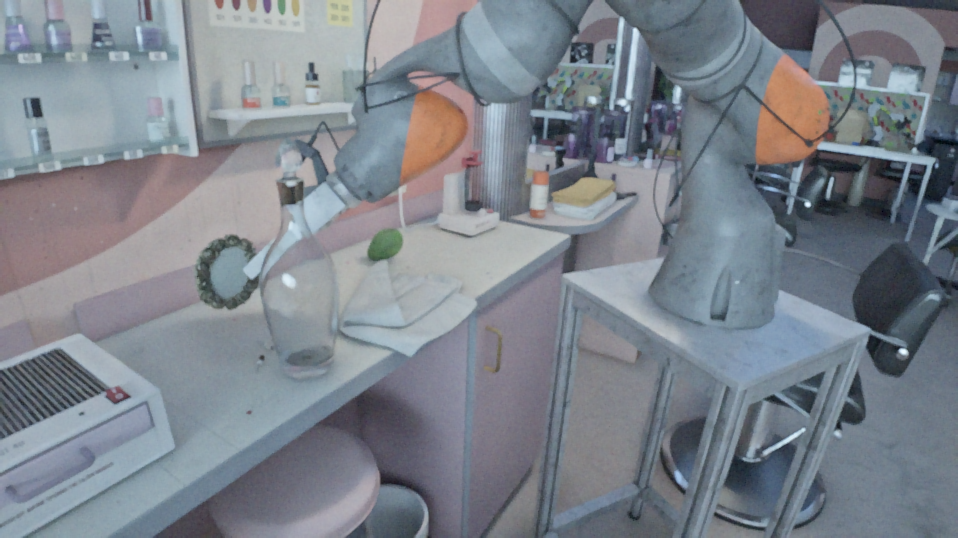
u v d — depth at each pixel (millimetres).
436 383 1153
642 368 2381
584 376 2299
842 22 5829
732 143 820
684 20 554
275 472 871
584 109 2120
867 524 1510
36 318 691
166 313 855
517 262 1183
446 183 1357
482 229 1364
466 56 631
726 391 747
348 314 825
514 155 1659
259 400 653
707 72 680
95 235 745
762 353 798
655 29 570
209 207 911
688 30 578
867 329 892
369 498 860
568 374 1150
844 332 878
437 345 1115
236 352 759
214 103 858
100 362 556
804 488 1019
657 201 2132
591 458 1798
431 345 1125
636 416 2036
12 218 639
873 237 4802
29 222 659
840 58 5960
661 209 2133
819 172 2675
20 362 545
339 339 814
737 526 1517
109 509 466
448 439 1190
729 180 872
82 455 454
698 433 1846
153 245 833
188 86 735
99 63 680
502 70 629
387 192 769
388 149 721
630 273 1107
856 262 4027
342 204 745
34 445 421
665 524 1524
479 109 1605
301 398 663
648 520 1539
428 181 1497
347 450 939
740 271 864
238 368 719
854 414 1292
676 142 931
